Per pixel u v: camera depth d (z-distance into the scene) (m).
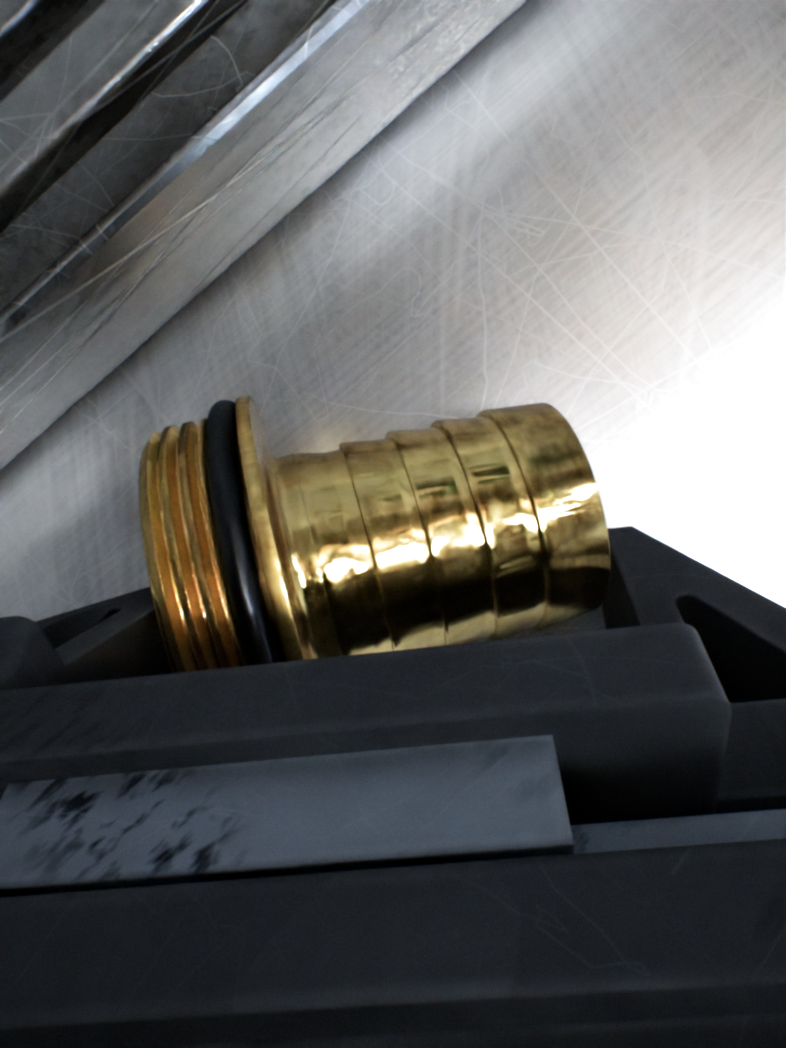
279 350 0.131
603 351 0.123
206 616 0.081
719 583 0.094
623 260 0.122
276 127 0.104
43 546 0.137
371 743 0.052
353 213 0.129
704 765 0.053
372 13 0.097
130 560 0.135
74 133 0.095
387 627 0.093
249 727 0.053
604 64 0.123
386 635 0.094
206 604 0.080
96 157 0.132
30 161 0.094
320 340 0.130
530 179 0.125
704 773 0.054
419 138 0.127
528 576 0.094
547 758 0.050
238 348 0.132
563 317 0.124
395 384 0.128
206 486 0.084
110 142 0.132
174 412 0.134
